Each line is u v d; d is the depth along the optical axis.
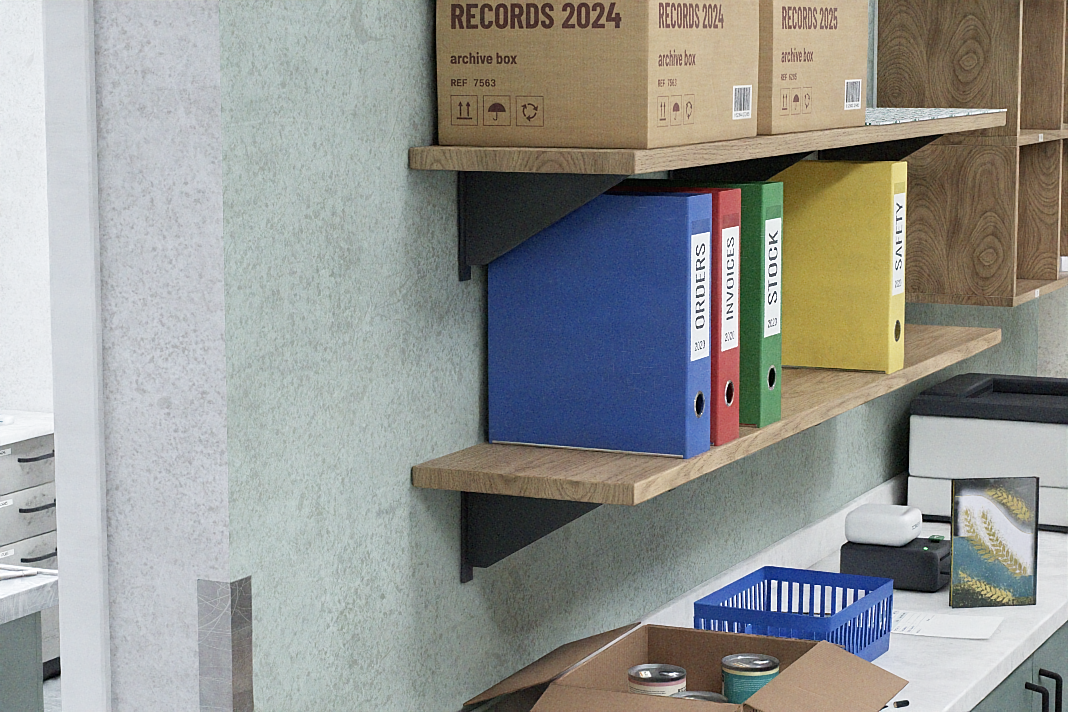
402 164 2.839
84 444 2.592
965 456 4.563
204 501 2.548
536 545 3.234
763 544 4.049
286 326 2.622
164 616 2.588
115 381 2.579
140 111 2.525
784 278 3.724
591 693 2.940
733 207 3.032
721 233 2.998
